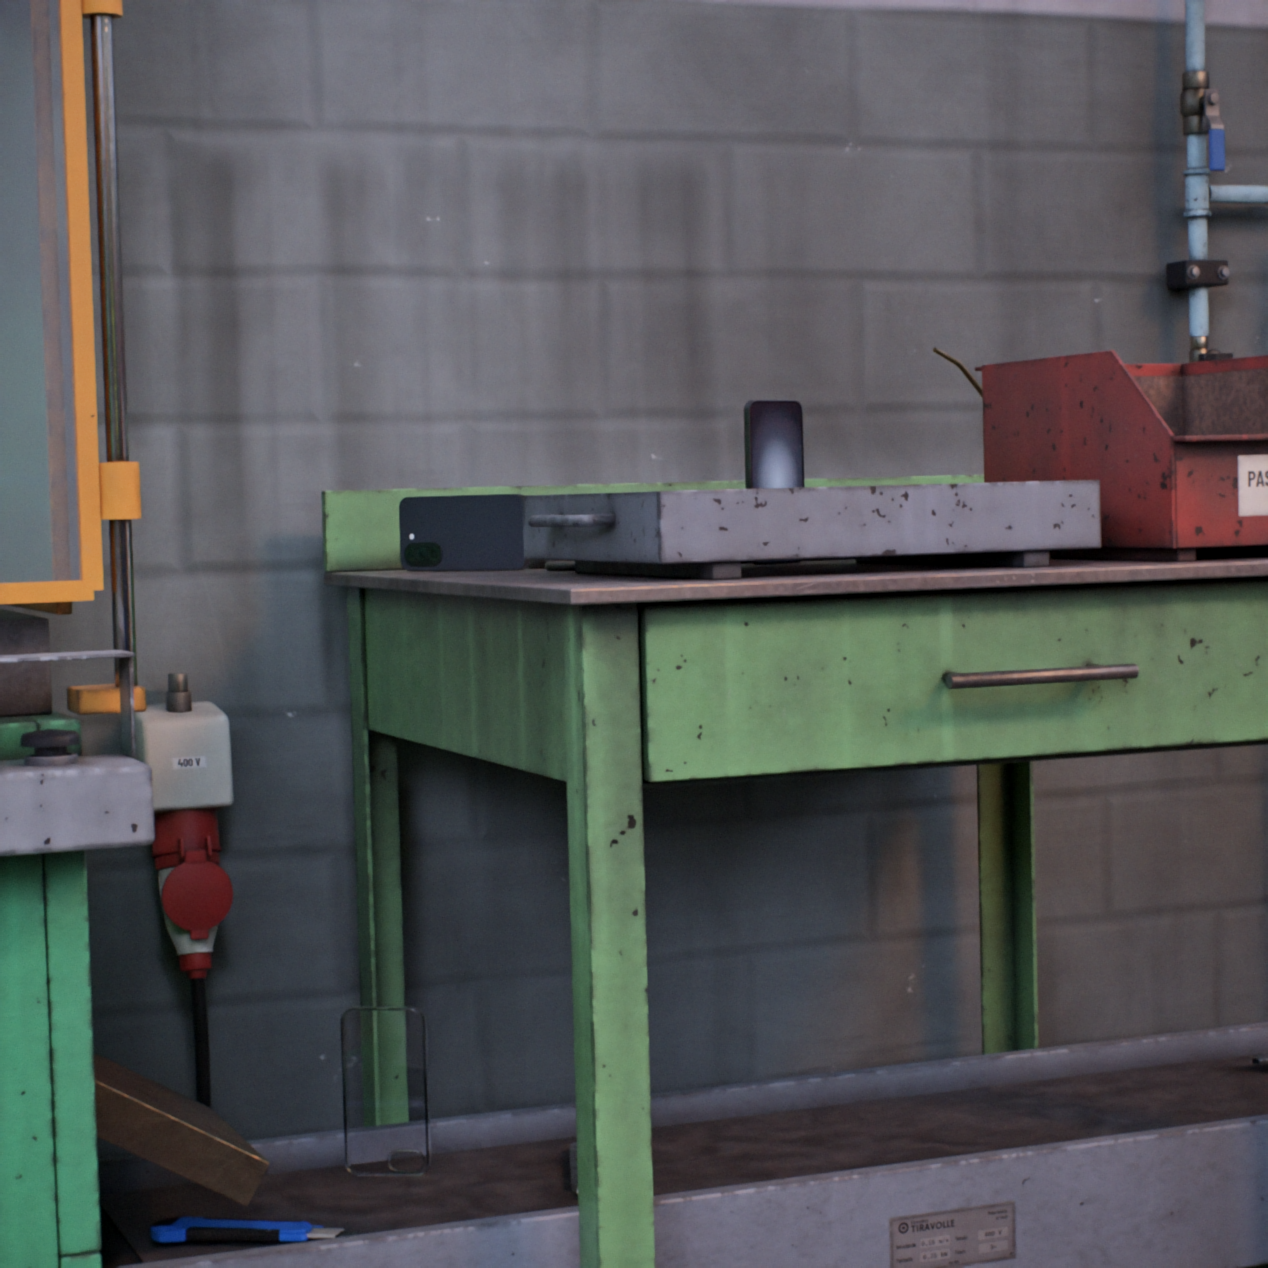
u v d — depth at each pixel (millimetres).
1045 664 2106
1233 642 2171
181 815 2531
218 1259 1982
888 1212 2190
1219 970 3062
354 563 2572
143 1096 2079
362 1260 2022
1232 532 2184
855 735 2046
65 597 1856
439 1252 2045
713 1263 2133
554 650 2035
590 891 1972
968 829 2931
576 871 1997
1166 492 2168
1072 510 2141
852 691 2044
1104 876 2999
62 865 1845
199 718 2537
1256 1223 2327
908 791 2901
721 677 2002
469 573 2403
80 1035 1855
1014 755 2100
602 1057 1981
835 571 2173
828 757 2038
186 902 2513
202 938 2519
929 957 2920
